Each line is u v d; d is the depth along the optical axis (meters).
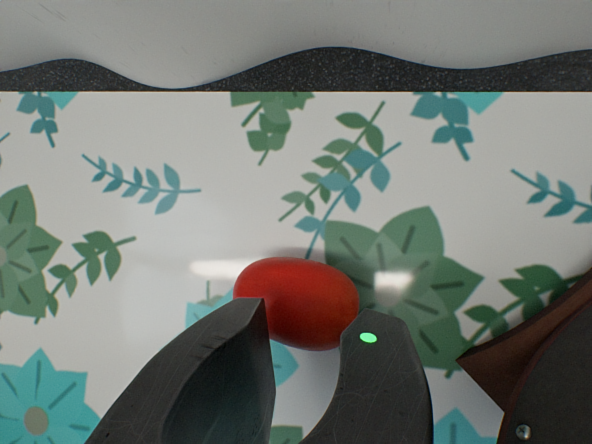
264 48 0.197
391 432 0.072
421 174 0.195
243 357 0.117
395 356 0.098
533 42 0.169
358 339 0.106
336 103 0.204
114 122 0.228
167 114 0.222
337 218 0.202
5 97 0.243
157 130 0.223
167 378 0.091
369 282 0.199
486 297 0.188
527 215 0.186
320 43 0.202
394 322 0.118
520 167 0.187
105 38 0.164
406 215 0.196
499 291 0.187
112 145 0.228
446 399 0.190
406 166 0.197
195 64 0.194
